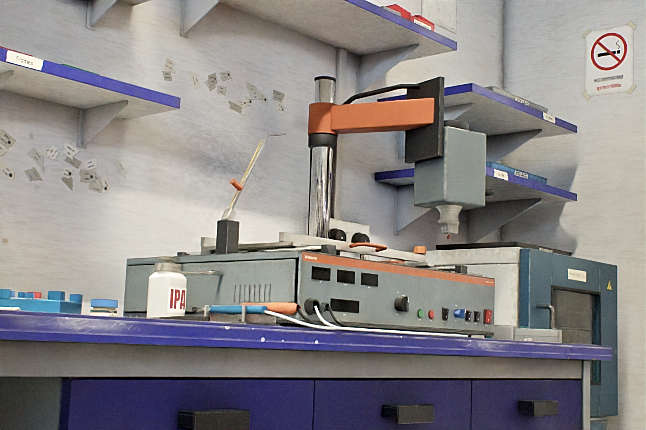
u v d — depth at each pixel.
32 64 1.655
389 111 2.237
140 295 1.862
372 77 2.560
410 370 1.617
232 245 1.779
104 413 1.159
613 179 2.858
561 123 2.794
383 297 1.769
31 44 1.853
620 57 2.891
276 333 1.323
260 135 2.301
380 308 1.761
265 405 1.359
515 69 3.124
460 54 2.972
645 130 2.813
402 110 2.224
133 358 1.196
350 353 1.505
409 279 1.831
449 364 1.703
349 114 2.279
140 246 2.017
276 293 1.629
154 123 2.065
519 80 3.109
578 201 2.922
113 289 1.960
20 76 1.704
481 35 3.070
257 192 2.282
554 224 2.964
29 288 1.818
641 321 2.749
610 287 2.644
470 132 2.213
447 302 1.921
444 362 1.692
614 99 2.888
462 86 2.469
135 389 1.195
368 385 1.531
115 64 1.998
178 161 2.108
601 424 2.624
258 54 2.313
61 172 1.884
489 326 2.030
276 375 1.381
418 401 1.627
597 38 2.948
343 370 1.490
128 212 1.999
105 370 1.165
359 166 2.573
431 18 2.865
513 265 2.354
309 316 1.617
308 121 2.326
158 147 2.069
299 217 2.386
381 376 1.559
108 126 1.975
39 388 1.165
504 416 1.826
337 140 2.492
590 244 2.879
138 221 2.017
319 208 2.277
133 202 2.011
